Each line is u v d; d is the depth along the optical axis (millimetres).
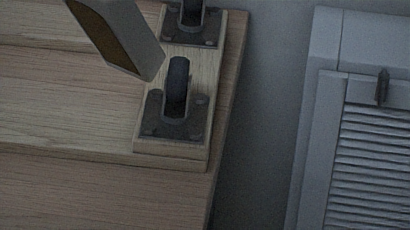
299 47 1530
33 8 1447
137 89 1365
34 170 1249
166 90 1241
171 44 1373
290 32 1518
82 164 1260
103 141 1263
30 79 1368
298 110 1594
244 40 1477
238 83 1581
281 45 1532
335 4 1482
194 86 1316
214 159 1279
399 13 1476
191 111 1277
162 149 1243
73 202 1215
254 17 1512
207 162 1254
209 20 1412
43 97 1344
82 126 1280
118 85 1369
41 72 1379
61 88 1358
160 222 1199
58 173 1247
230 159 1665
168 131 1249
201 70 1340
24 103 1305
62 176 1244
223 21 1417
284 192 1689
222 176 1687
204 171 1257
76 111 1299
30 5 1452
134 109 1337
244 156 1658
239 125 1625
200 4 1373
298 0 1486
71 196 1221
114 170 1256
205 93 1308
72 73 1381
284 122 1610
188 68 1252
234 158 1663
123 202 1219
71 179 1241
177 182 1247
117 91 1360
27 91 1351
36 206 1207
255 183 1686
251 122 1619
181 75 1234
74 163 1261
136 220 1200
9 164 1254
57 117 1290
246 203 1713
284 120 1608
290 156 1646
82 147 1254
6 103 1303
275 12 1502
